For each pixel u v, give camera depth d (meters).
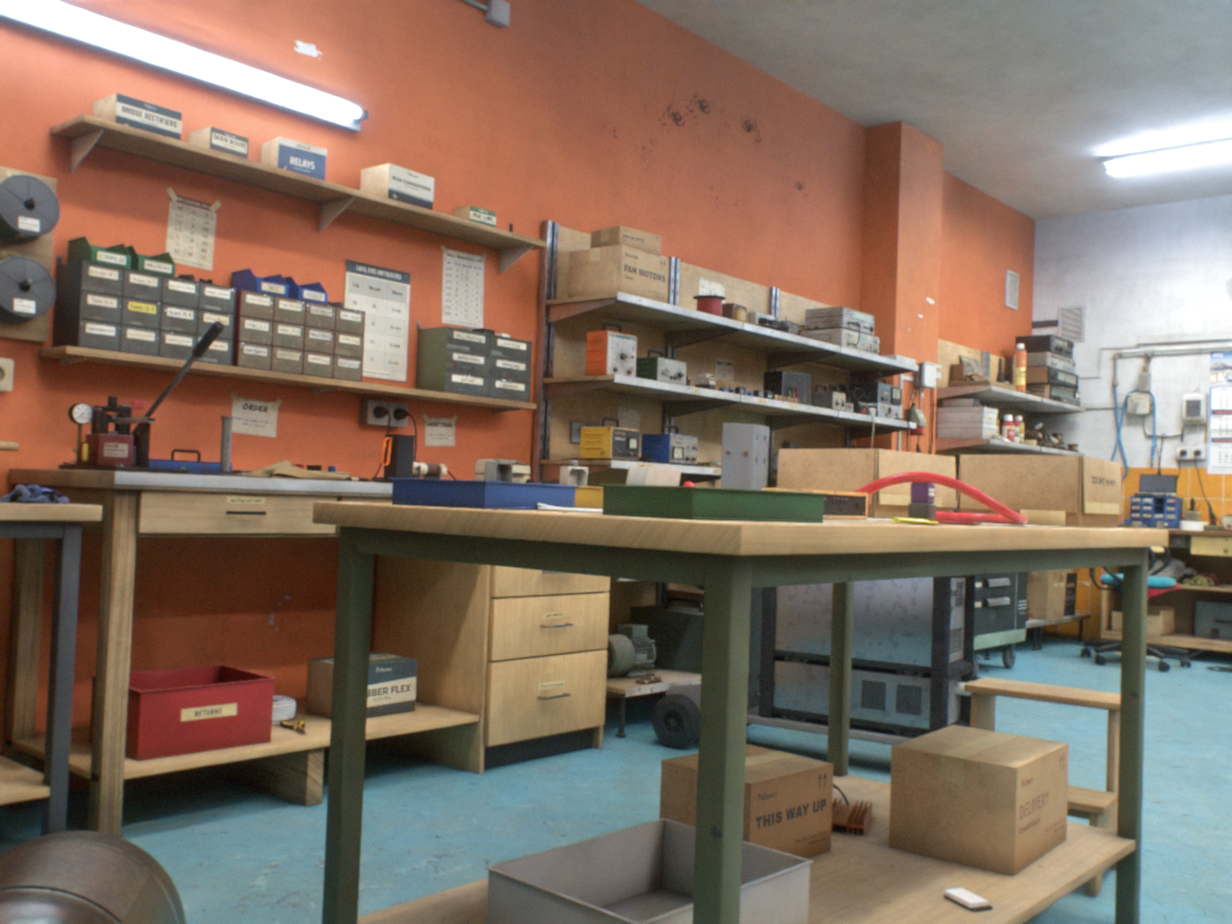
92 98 3.185
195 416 3.424
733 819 1.297
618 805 3.232
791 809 2.155
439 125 4.125
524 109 4.446
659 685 4.255
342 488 3.099
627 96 4.908
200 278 3.312
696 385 4.789
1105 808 2.603
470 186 4.239
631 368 4.431
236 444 3.526
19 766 2.737
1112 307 7.985
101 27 3.120
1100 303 8.040
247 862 2.623
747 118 5.588
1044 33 5.116
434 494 1.659
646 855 1.959
